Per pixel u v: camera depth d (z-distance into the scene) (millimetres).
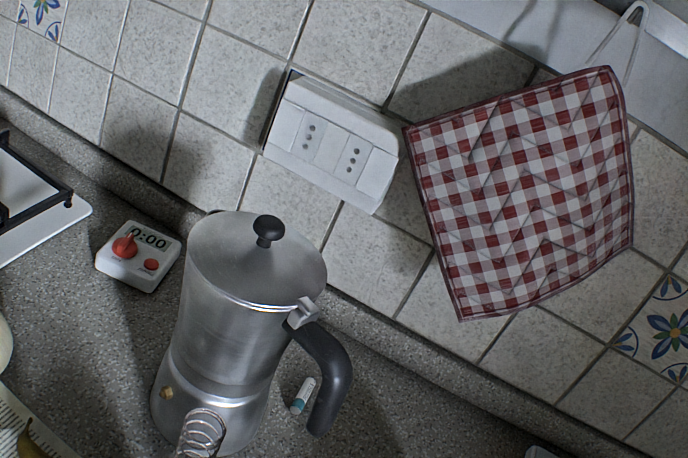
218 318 324
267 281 324
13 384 372
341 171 482
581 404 534
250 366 355
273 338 342
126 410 406
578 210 402
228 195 578
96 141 616
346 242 551
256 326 325
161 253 550
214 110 542
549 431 551
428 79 458
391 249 537
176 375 377
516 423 561
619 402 517
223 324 325
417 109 472
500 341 537
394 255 538
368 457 464
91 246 542
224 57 514
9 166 577
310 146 482
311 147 482
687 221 423
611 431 534
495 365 550
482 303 450
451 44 439
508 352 538
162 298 526
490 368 553
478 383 556
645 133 410
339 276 571
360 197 484
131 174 607
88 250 535
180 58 531
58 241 526
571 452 553
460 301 457
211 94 536
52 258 503
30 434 344
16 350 399
